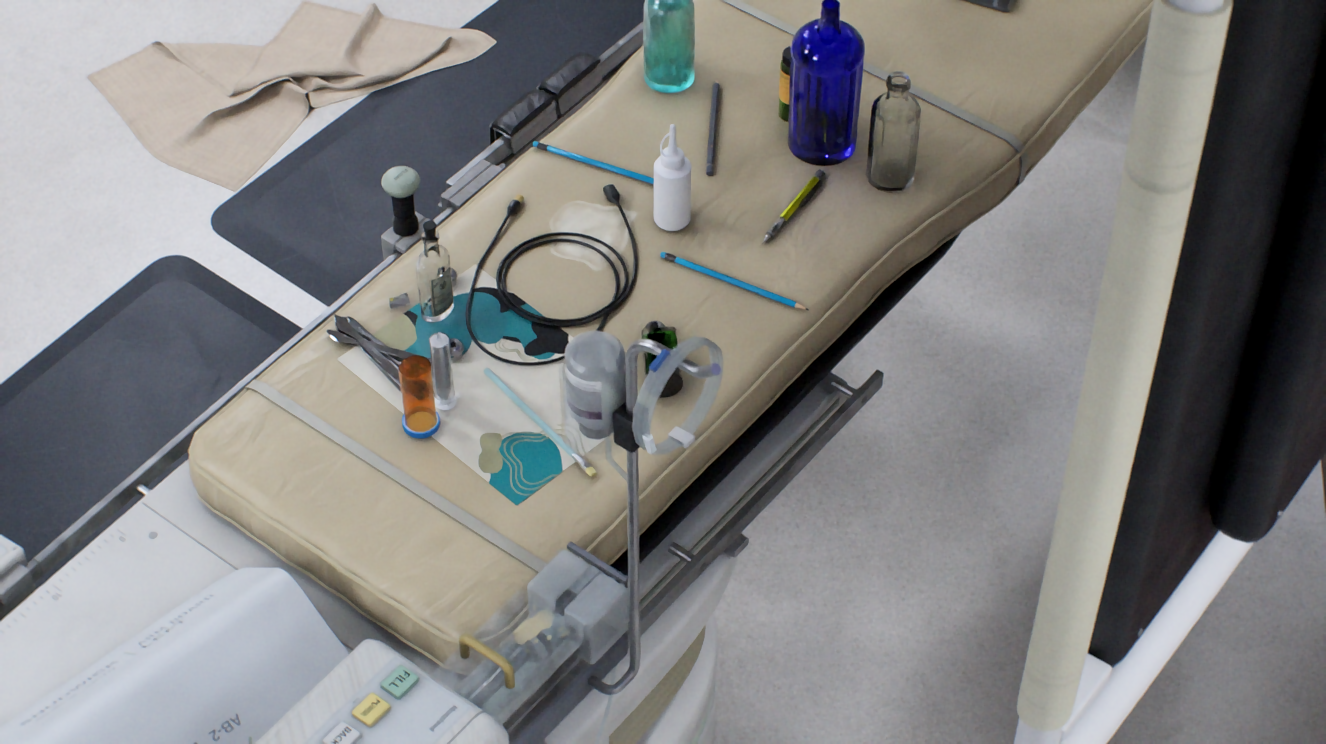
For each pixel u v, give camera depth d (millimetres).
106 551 2604
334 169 4133
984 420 3769
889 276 2846
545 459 2597
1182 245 1462
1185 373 1545
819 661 3461
